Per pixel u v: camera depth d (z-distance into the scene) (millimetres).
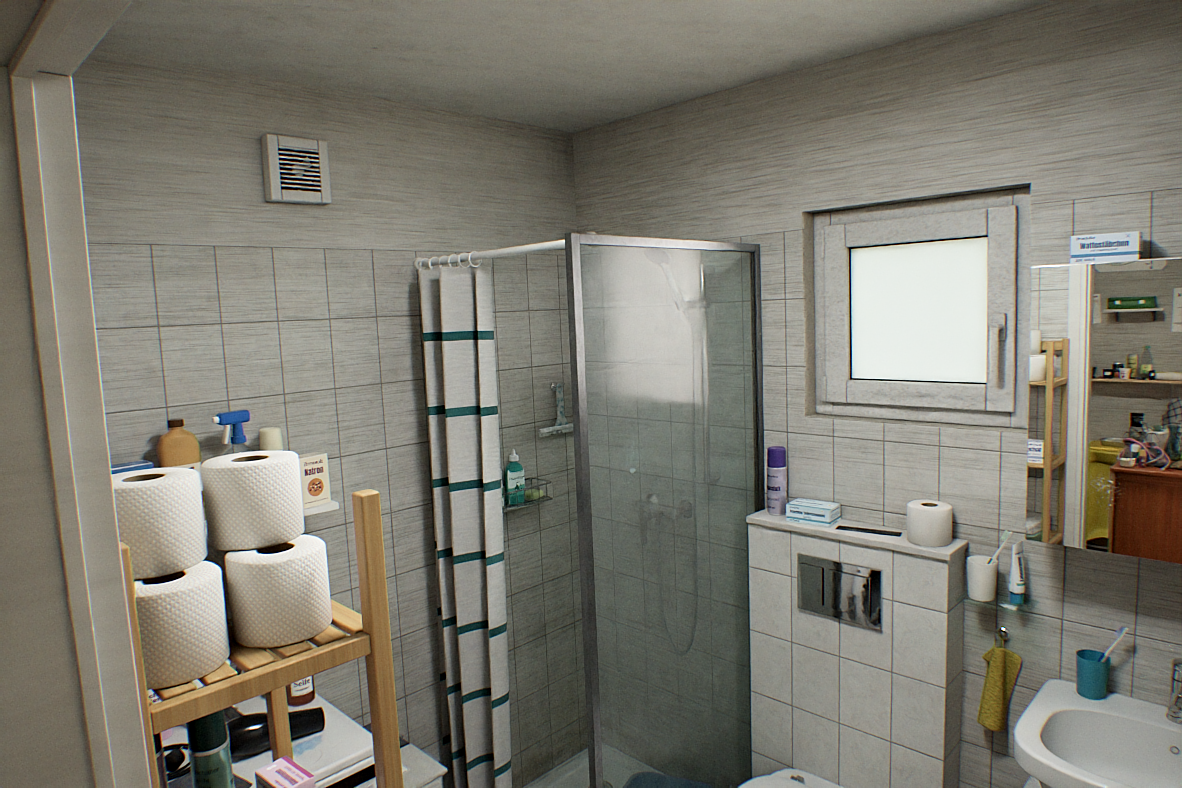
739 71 2124
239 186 1948
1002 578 1884
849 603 2035
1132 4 1567
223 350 1939
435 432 2257
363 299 2215
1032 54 1713
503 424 2611
